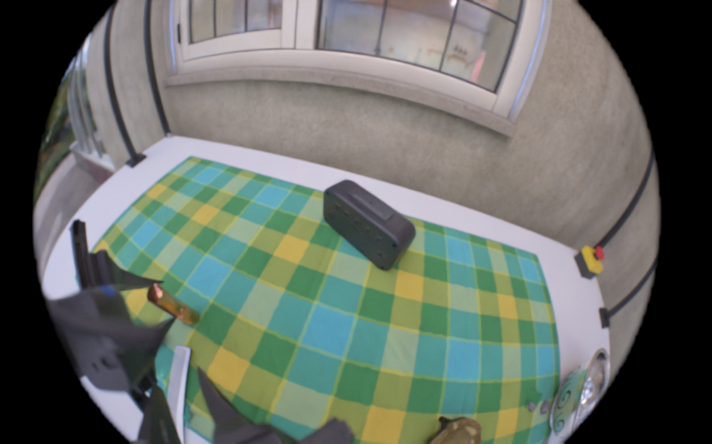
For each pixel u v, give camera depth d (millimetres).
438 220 348
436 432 120
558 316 212
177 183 332
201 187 332
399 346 193
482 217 373
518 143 336
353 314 215
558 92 222
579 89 186
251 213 304
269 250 261
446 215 361
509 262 292
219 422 54
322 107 412
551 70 201
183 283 203
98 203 253
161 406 55
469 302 236
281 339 184
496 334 201
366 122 414
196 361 145
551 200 388
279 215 309
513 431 96
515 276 271
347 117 416
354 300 228
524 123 302
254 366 159
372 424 131
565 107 232
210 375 140
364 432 124
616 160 208
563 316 210
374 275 255
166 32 295
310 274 245
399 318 216
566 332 187
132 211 262
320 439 58
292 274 242
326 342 189
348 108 401
